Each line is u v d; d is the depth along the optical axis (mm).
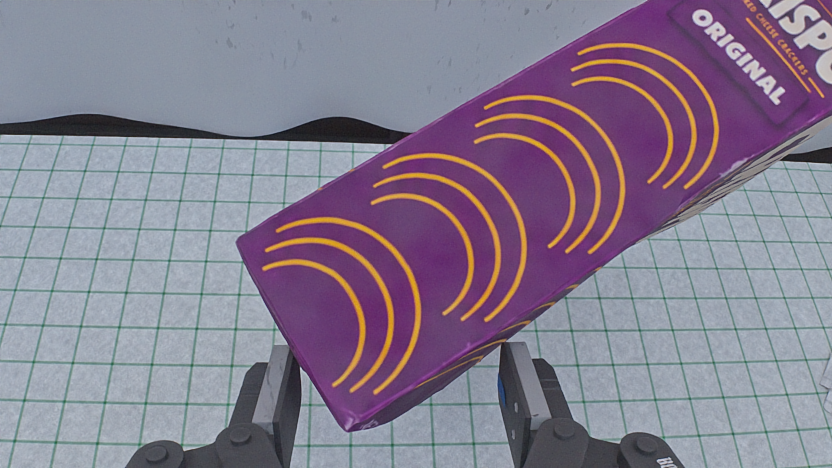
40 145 473
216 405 385
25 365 384
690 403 416
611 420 405
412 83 470
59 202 449
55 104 479
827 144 554
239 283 430
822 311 464
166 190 463
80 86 469
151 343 401
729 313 456
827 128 526
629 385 419
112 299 414
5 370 381
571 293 452
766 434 409
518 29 446
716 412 414
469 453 385
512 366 178
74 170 465
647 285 461
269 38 424
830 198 526
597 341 434
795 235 501
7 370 381
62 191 454
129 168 470
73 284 417
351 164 493
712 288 466
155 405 381
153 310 413
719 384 425
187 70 443
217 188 469
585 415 405
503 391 187
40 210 444
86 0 398
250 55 430
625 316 446
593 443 155
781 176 533
